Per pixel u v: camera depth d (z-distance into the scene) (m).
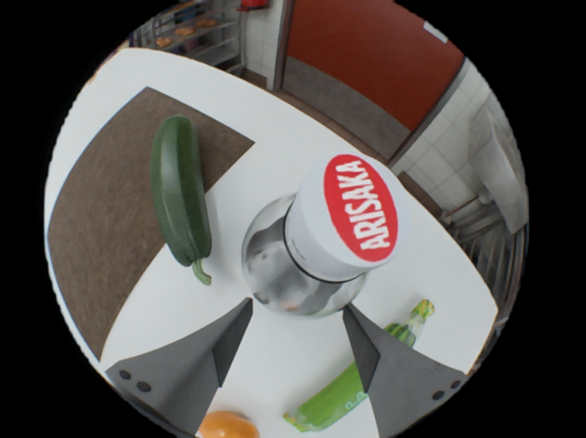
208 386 0.054
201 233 0.216
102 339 0.184
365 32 0.684
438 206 1.140
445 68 0.540
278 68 1.205
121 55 0.464
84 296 0.200
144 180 0.275
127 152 0.288
